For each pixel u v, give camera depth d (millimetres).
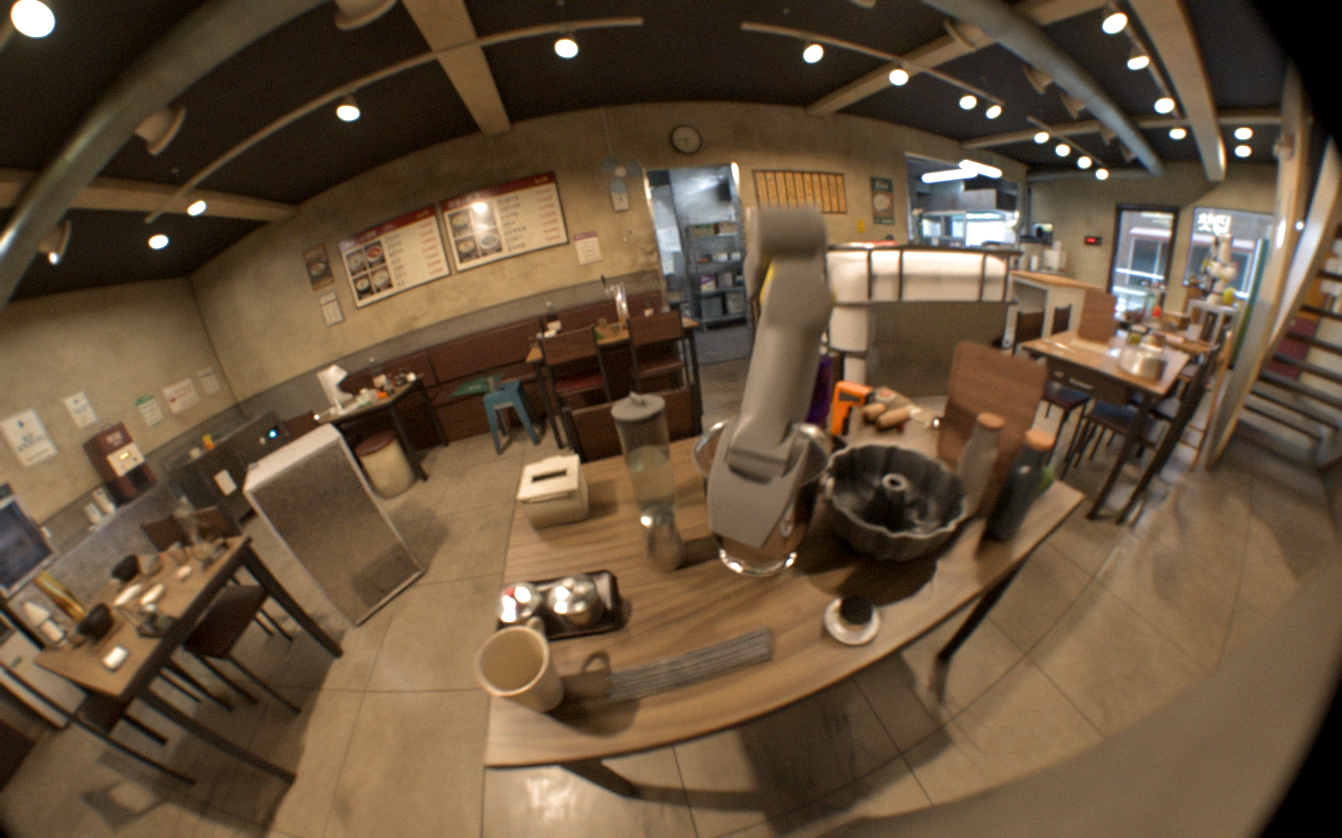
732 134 2671
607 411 933
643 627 467
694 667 390
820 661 355
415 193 2423
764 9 1151
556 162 2573
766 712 318
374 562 1325
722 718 322
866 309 1180
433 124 1917
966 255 1038
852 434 804
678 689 369
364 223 2412
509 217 2693
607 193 2776
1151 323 1028
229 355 2475
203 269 2019
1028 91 1247
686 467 829
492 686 313
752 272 476
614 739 318
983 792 175
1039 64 726
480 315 3027
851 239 3305
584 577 503
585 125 2462
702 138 2660
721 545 506
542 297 3075
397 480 2301
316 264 2430
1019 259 3389
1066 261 3132
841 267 1199
